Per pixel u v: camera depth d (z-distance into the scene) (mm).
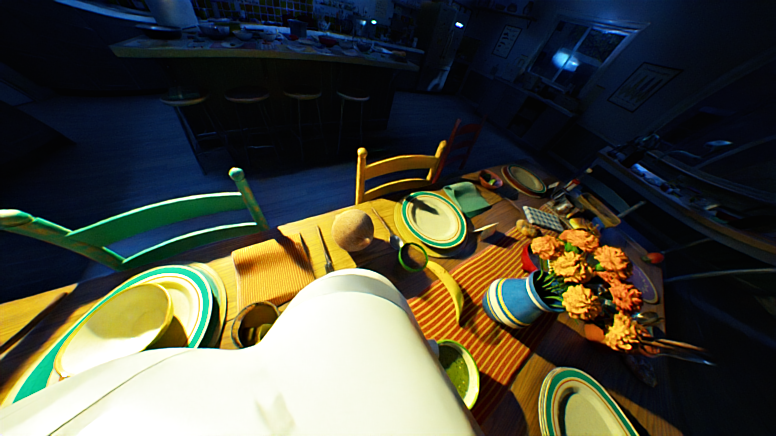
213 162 1565
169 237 1052
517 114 3539
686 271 1991
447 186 764
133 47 815
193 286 346
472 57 4426
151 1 1060
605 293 262
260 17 2531
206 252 418
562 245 292
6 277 741
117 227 335
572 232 314
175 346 278
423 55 3768
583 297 234
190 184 1355
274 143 1557
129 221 345
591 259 690
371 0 3050
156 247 412
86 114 1625
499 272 558
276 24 2532
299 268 444
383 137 2498
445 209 681
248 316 260
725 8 1715
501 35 3695
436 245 552
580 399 340
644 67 2159
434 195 710
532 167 1170
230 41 1207
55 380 221
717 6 1736
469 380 325
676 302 1572
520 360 396
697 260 2144
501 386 354
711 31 1771
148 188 1237
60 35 1507
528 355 406
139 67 1877
